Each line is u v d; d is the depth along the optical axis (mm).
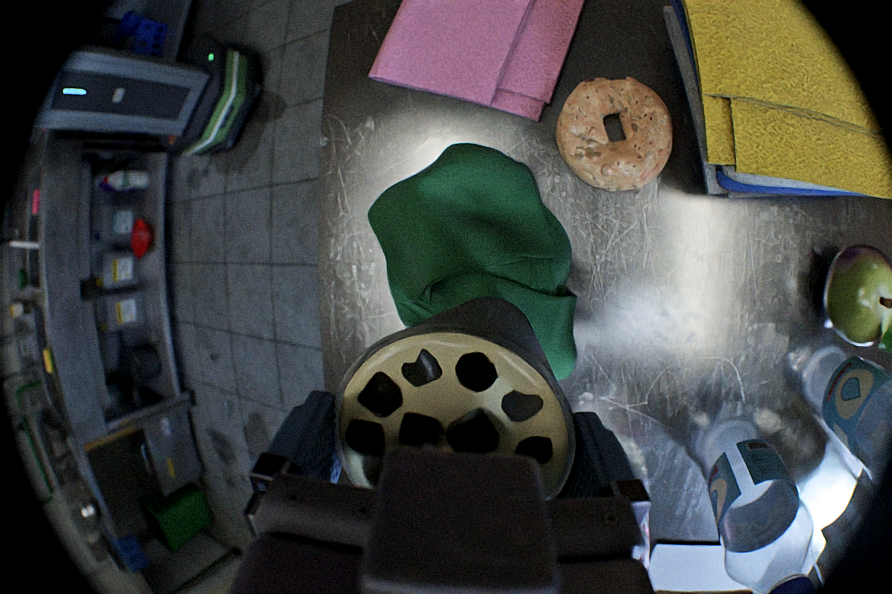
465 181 306
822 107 145
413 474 74
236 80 1220
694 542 310
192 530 1889
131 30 1271
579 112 271
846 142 146
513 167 299
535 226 315
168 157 1672
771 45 150
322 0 1218
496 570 54
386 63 322
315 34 1252
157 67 916
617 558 78
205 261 1631
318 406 137
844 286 191
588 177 284
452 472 76
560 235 313
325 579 67
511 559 57
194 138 1224
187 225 1656
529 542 60
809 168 163
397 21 309
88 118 802
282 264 1450
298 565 69
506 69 302
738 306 274
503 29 289
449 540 60
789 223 245
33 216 1138
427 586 51
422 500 68
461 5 296
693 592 309
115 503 1732
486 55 299
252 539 1937
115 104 867
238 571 65
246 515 92
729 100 177
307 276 1413
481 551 58
